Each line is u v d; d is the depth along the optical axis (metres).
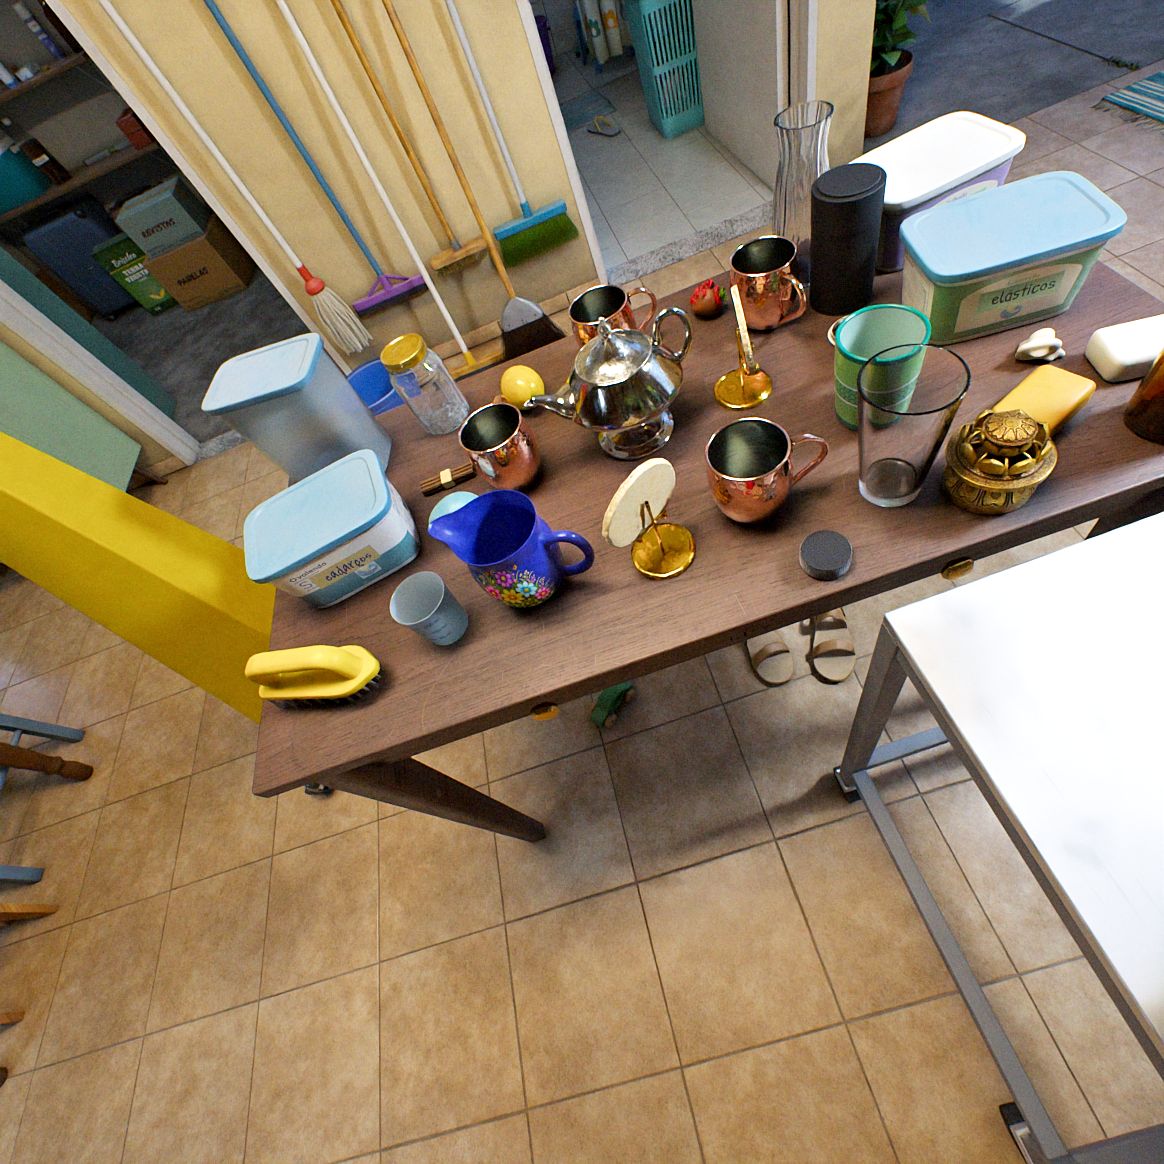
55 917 1.527
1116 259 1.695
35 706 1.982
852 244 0.695
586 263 2.226
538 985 1.143
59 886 1.574
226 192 1.791
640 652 0.600
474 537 0.639
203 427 2.662
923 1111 0.910
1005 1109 0.854
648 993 1.087
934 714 0.529
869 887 1.078
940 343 0.699
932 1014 0.965
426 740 0.630
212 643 1.063
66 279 3.432
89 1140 1.222
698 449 0.723
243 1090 1.190
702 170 2.614
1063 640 0.498
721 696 1.343
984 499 0.557
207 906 1.424
